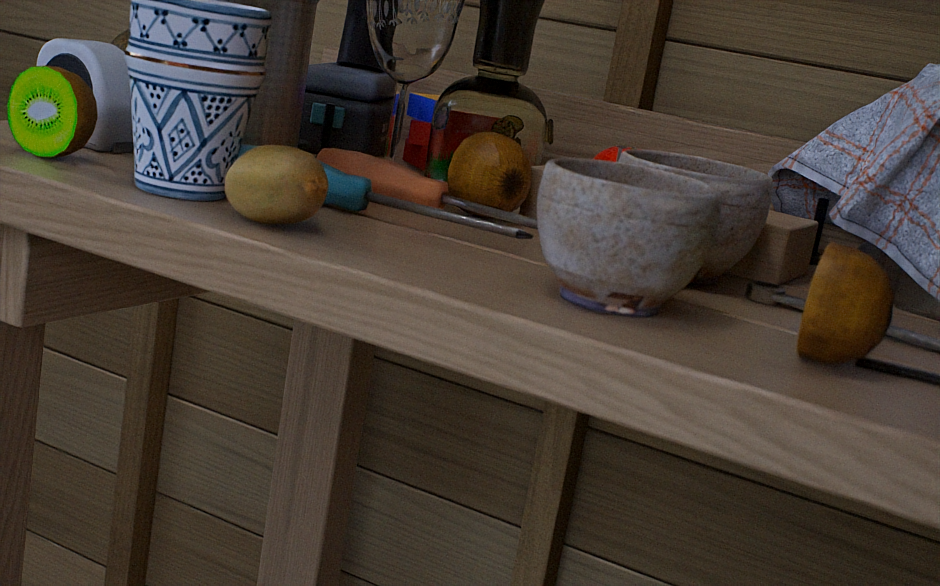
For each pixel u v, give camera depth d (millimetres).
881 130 797
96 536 1502
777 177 876
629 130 1053
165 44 672
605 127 1063
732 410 523
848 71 1017
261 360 1347
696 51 1074
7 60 1475
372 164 799
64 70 752
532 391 567
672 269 589
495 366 575
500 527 1229
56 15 1427
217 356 1376
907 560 1043
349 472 1223
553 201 596
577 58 1128
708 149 1023
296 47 800
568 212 588
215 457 1396
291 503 1224
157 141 693
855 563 1064
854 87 1015
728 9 1056
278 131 807
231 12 673
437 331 588
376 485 1294
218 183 712
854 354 561
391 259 644
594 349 550
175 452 1424
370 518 1303
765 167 1002
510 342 570
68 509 1520
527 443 1203
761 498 1097
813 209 886
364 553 1313
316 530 1213
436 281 612
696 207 582
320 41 1259
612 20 1107
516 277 652
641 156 742
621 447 1156
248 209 660
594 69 1121
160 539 1452
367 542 1309
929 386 571
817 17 1022
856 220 739
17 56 1466
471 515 1243
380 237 695
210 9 668
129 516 1424
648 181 653
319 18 1256
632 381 543
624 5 1064
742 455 523
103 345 1458
